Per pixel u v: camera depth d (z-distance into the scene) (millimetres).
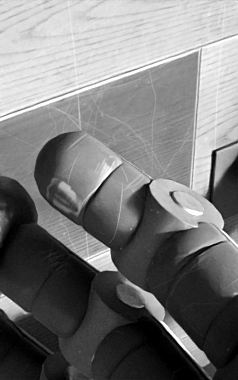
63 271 172
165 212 157
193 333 152
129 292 174
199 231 156
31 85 553
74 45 553
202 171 697
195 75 629
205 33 609
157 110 628
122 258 164
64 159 164
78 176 163
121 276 178
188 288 152
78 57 560
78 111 588
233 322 145
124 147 632
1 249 175
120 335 165
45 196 169
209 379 162
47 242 176
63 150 165
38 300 172
